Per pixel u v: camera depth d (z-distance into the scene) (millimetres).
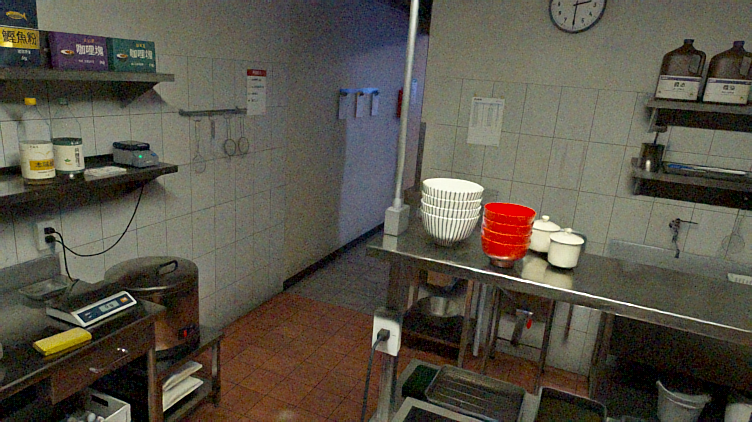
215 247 3362
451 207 1256
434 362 3377
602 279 1185
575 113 3040
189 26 2832
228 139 3155
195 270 2513
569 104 3042
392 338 1428
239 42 3220
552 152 3140
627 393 2976
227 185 3359
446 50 3261
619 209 3061
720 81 2546
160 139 2787
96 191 2491
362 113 4965
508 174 3277
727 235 2872
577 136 3064
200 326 2729
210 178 3199
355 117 4885
